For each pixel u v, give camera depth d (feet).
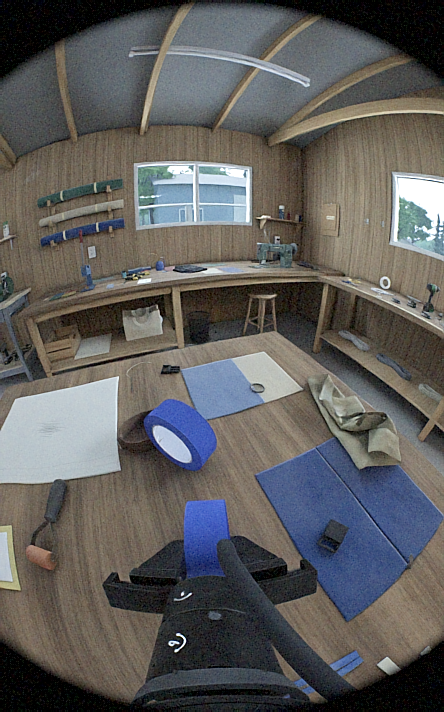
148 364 2.069
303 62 1.552
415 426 4.200
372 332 6.847
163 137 5.020
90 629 0.288
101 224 5.731
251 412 1.536
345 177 5.557
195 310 9.061
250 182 7.052
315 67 1.648
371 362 5.529
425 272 4.297
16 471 0.931
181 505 0.961
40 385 1.746
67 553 0.617
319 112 3.938
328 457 1.168
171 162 5.725
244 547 0.502
